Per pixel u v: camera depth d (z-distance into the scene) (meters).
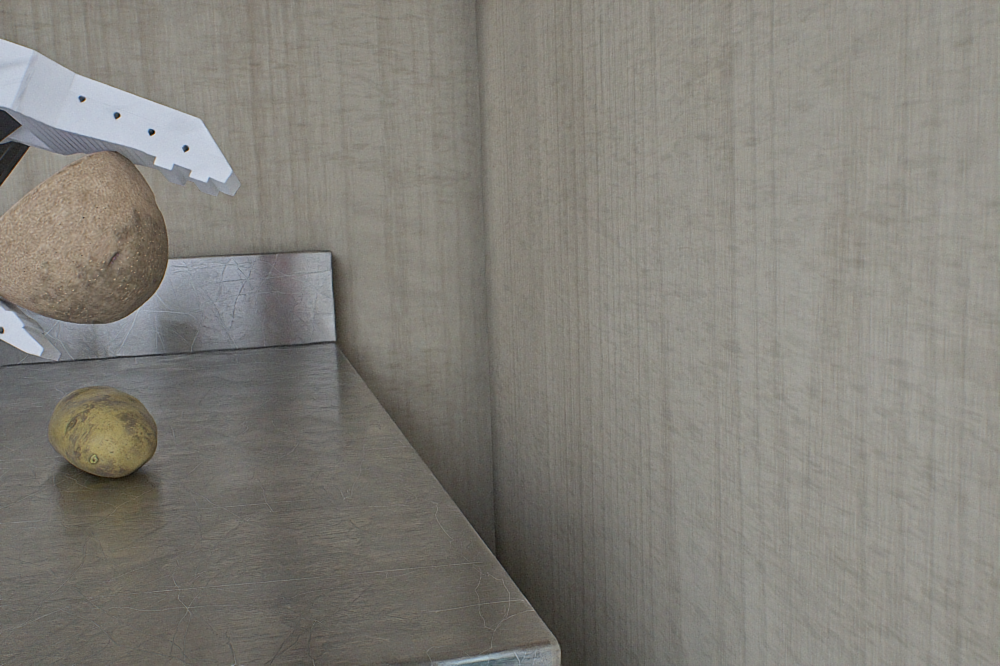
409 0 0.867
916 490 0.347
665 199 0.529
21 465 0.493
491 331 0.911
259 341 0.852
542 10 0.705
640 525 0.595
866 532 0.376
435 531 0.376
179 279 0.829
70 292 0.269
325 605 0.312
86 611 0.313
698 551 0.520
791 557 0.430
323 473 0.460
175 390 0.675
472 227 0.908
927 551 0.343
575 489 0.709
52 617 0.310
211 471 0.470
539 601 0.820
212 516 0.403
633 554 0.609
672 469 0.544
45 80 0.269
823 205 0.389
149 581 0.336
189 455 0.501
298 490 0.435
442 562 0.345
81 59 0.806
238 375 0.724
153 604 0.317
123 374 0.744
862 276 0.368
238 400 0.634
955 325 0.322
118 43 0.811
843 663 0.398
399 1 0.865
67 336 0.812
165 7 0.817
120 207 0.272
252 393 0.655
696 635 0.530
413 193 0.890
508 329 0.853
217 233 0.851
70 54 0.803
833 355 0.389
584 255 0.656
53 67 0.270
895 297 0.350
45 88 0.270
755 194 0.438
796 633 0.431
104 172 0.272
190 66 0.828
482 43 0.870
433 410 0.921
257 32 0.838
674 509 0.546
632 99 0.562
